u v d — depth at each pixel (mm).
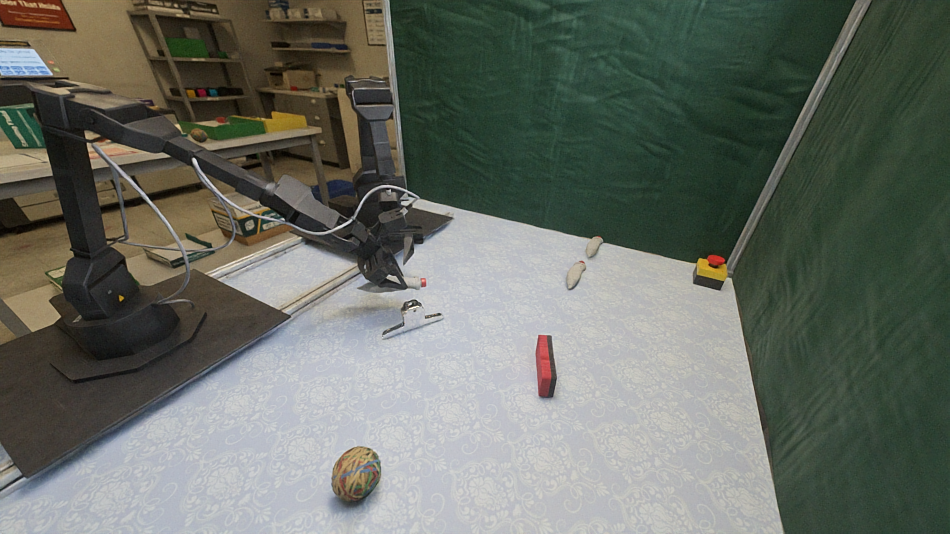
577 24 909
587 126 1012
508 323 775
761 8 738
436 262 1000
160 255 1992
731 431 560
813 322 525
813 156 707
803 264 616
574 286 917
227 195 2219
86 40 3200
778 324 636
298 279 898
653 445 534
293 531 421
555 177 1133
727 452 529
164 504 441
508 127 1127
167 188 3399
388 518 436
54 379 557
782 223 761
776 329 637
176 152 491
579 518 444
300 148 4692
